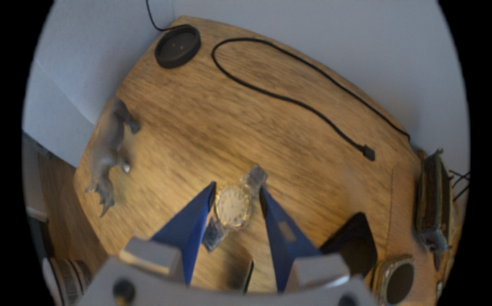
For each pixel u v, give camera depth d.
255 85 0.215
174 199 0.159
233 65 0.228
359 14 0.145
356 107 0.211
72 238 0.577
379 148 0.187
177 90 0.210
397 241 0.136
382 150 0.186
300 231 0.075
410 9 0.082
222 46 0.245
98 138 0.121
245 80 0.217
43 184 0.652
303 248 0.061
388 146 0.189
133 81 0.221
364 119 0.204
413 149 0.213
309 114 0.201
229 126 0.191
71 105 0.378
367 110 0.211
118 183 0.161
